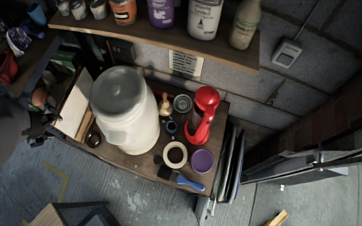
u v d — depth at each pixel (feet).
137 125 1.929
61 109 2.186
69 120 2.393
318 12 1.178
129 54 2.553
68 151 5.661
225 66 2.293
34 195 5.033
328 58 1.492
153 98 2.121
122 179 5.331
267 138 3.680
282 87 2.193
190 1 1.282
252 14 1.168
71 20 1.735
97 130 2.838
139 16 1.694
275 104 2.568
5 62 1.608
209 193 2.451
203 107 1.845
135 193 5.171
